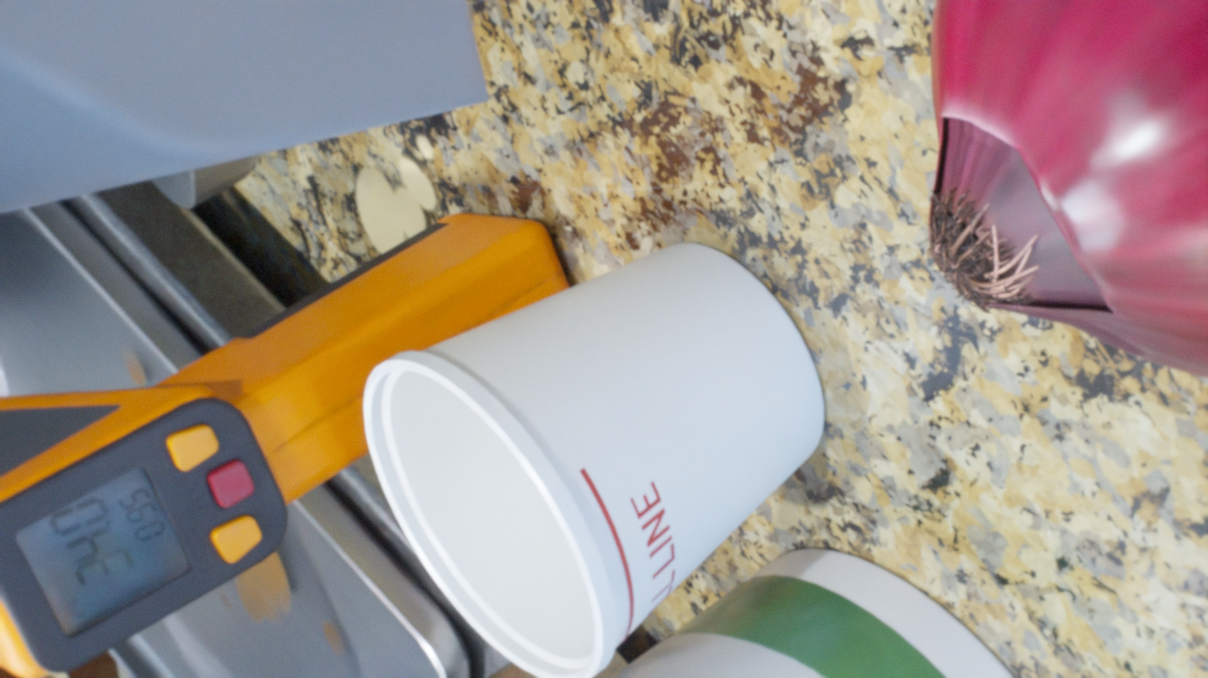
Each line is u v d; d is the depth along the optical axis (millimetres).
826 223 425
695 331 439
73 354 707
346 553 578
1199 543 387
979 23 247
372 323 483
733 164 440
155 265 622
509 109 498
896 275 416
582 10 454
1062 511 413
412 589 575
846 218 419
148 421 459
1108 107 234
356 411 481
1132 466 391
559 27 464
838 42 395
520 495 479
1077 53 235
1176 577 397
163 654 803
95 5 67
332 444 479
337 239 606
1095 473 400
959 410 422
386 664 623
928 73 380
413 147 544
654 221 473
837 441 460
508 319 442
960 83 252
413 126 538
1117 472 395
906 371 429
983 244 269
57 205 643
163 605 461
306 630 663
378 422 460
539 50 475
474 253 499
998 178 248
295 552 636
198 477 460
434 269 499
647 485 422
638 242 483
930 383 425
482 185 526
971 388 415
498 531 476
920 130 390
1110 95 234
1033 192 245
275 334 498
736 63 422
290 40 78
